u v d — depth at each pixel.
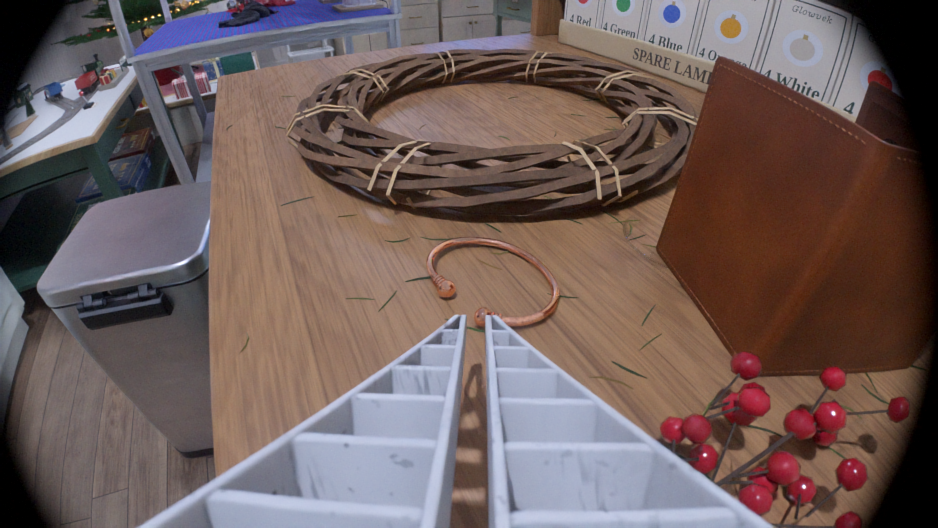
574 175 0.239
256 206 0.274
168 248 0.702
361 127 0.303
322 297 0.206
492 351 0.107
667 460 0.059
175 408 0.885
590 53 0.597
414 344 0.182
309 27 1.480
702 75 0.450
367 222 0.256
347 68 0.548
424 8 3.656
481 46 0.634
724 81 0.159
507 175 0.238
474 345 0.181
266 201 0.279
